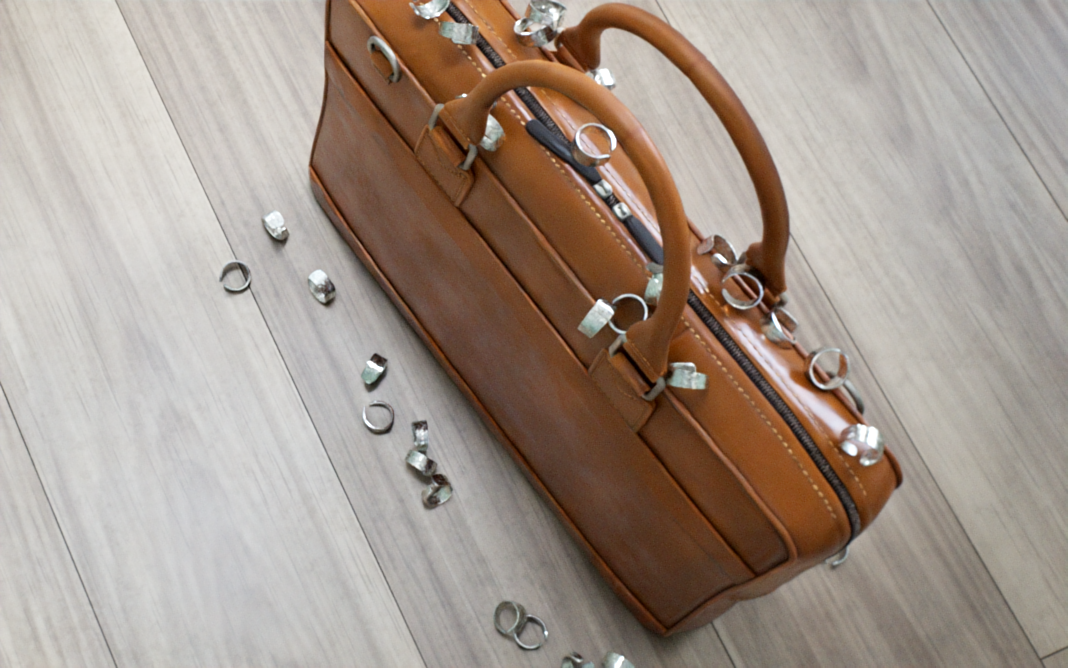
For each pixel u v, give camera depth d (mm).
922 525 1162
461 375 1158
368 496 1159
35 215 1218
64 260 1208
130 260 1209
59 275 1204
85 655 1122
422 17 937
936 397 1191
